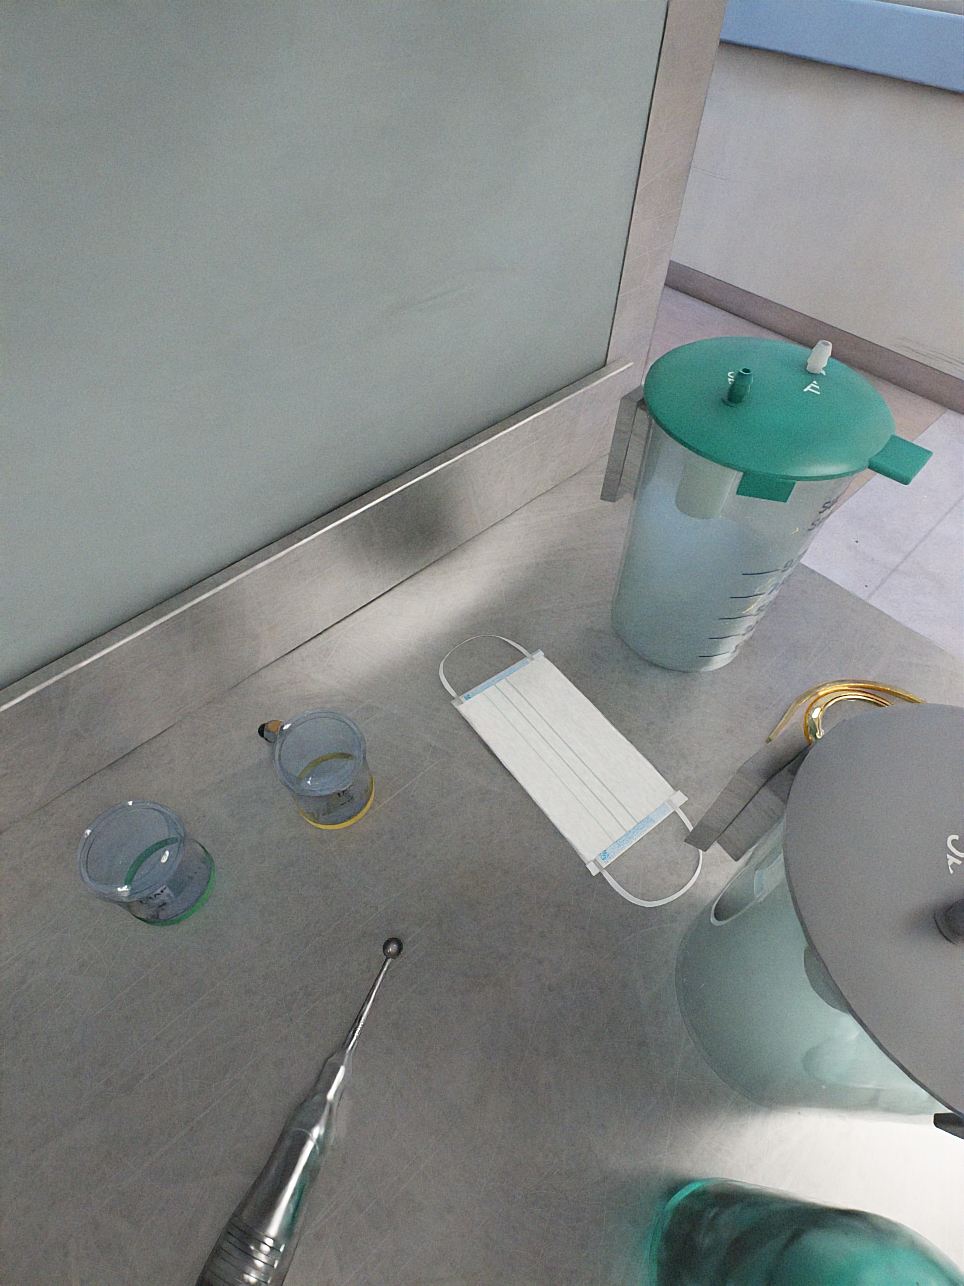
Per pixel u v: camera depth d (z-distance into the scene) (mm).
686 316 2549
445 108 281
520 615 436
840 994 149
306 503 366
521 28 282
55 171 204
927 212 1936
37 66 186
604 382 476
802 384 294
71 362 241
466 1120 267
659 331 2469
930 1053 138
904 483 266
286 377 308
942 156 1839
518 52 288
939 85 1729
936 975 146
